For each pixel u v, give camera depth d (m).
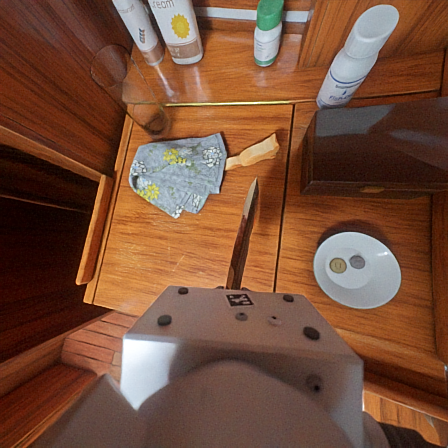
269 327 0.074
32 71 0.261
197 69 0.376
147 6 0.394
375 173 0.223
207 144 0.333
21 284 0.440
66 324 0.399
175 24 0.318
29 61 0.258
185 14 0.307
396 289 0.236
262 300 0.098
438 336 0.236
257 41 0.312
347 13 0.259
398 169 0.219
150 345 0.066
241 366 0.060
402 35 0.278
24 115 0.255
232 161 0.313
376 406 0.392
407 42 0.285
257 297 0.101
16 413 0.889
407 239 0.262
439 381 0.237
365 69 0.242
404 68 0.297
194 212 0.320
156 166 0.322
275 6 0.279
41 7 0.269
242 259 0.184
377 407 0.392
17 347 0.325
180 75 0.382
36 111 0.266
